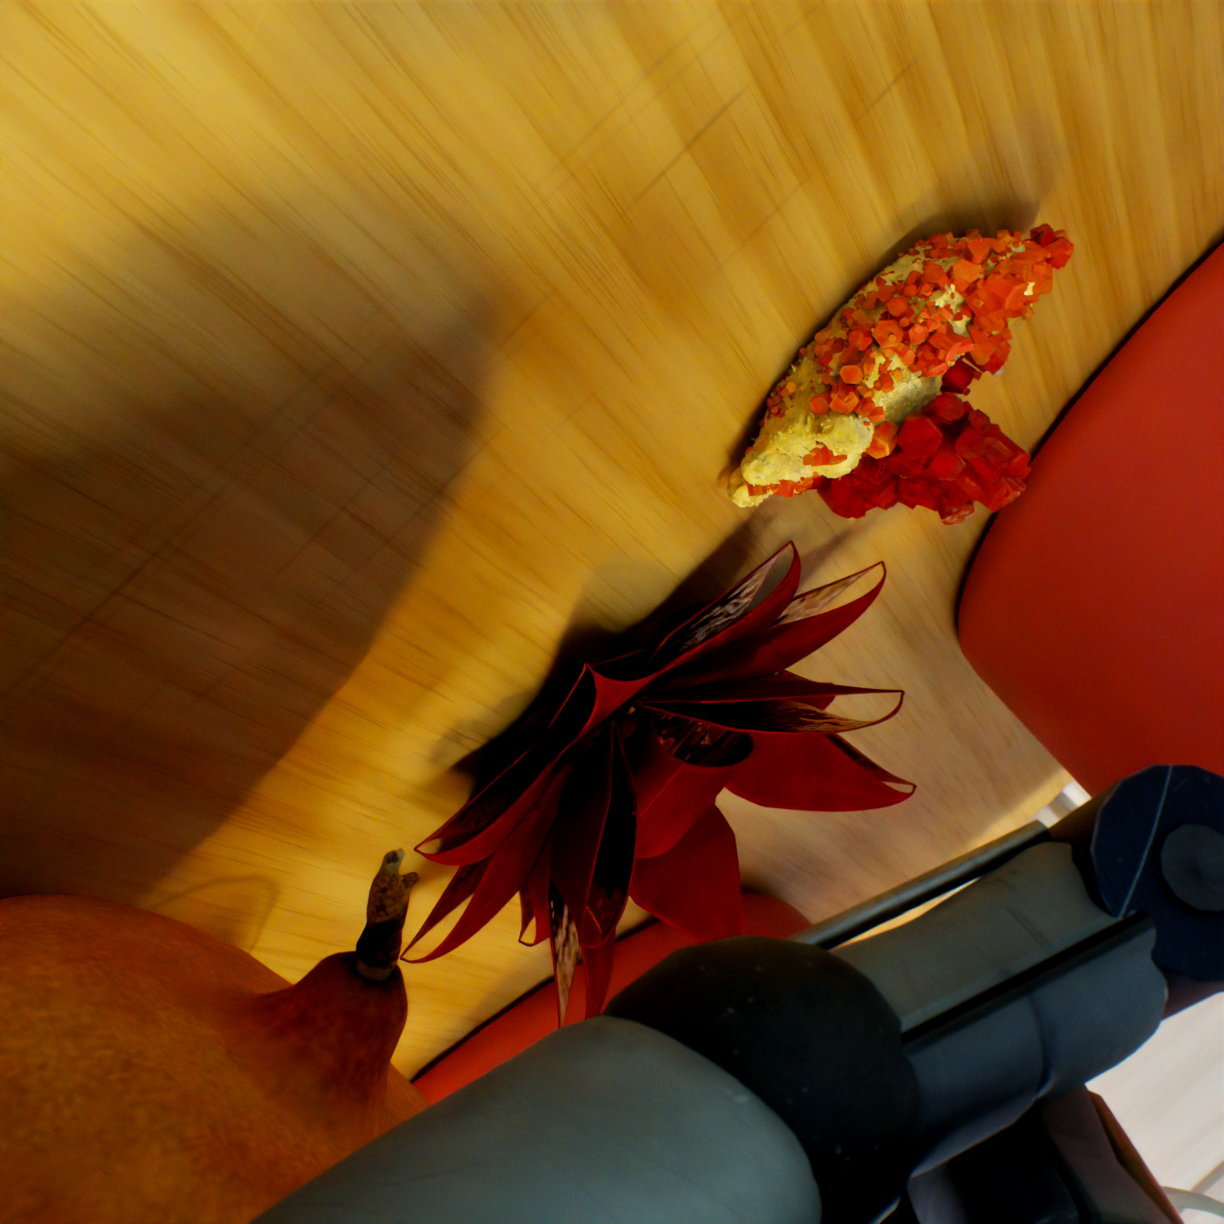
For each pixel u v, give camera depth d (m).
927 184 0.257
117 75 0.156
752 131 0.221
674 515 0.281
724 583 0.310
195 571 0.215
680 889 0.329
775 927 0.429
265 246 0.184
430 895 0.327
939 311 0.258
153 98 0.161
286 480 0.214
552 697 0.296
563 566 0.271
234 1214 0.188
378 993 0.209
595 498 0.262
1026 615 0.366
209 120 0.167
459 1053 0.390
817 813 0.436
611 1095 0.130
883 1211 0.141
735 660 0.317
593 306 0.227
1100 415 0.343
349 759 0.272
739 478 0.277
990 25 0.237
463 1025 0.388
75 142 0.159
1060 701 0.370
